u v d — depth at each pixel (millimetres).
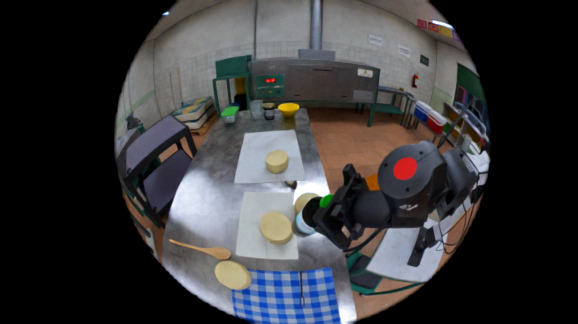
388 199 112
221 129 1044
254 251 395
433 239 249
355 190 197
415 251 324
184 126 777
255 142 915
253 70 2228
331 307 208
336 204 188
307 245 432
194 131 2544
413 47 2786
